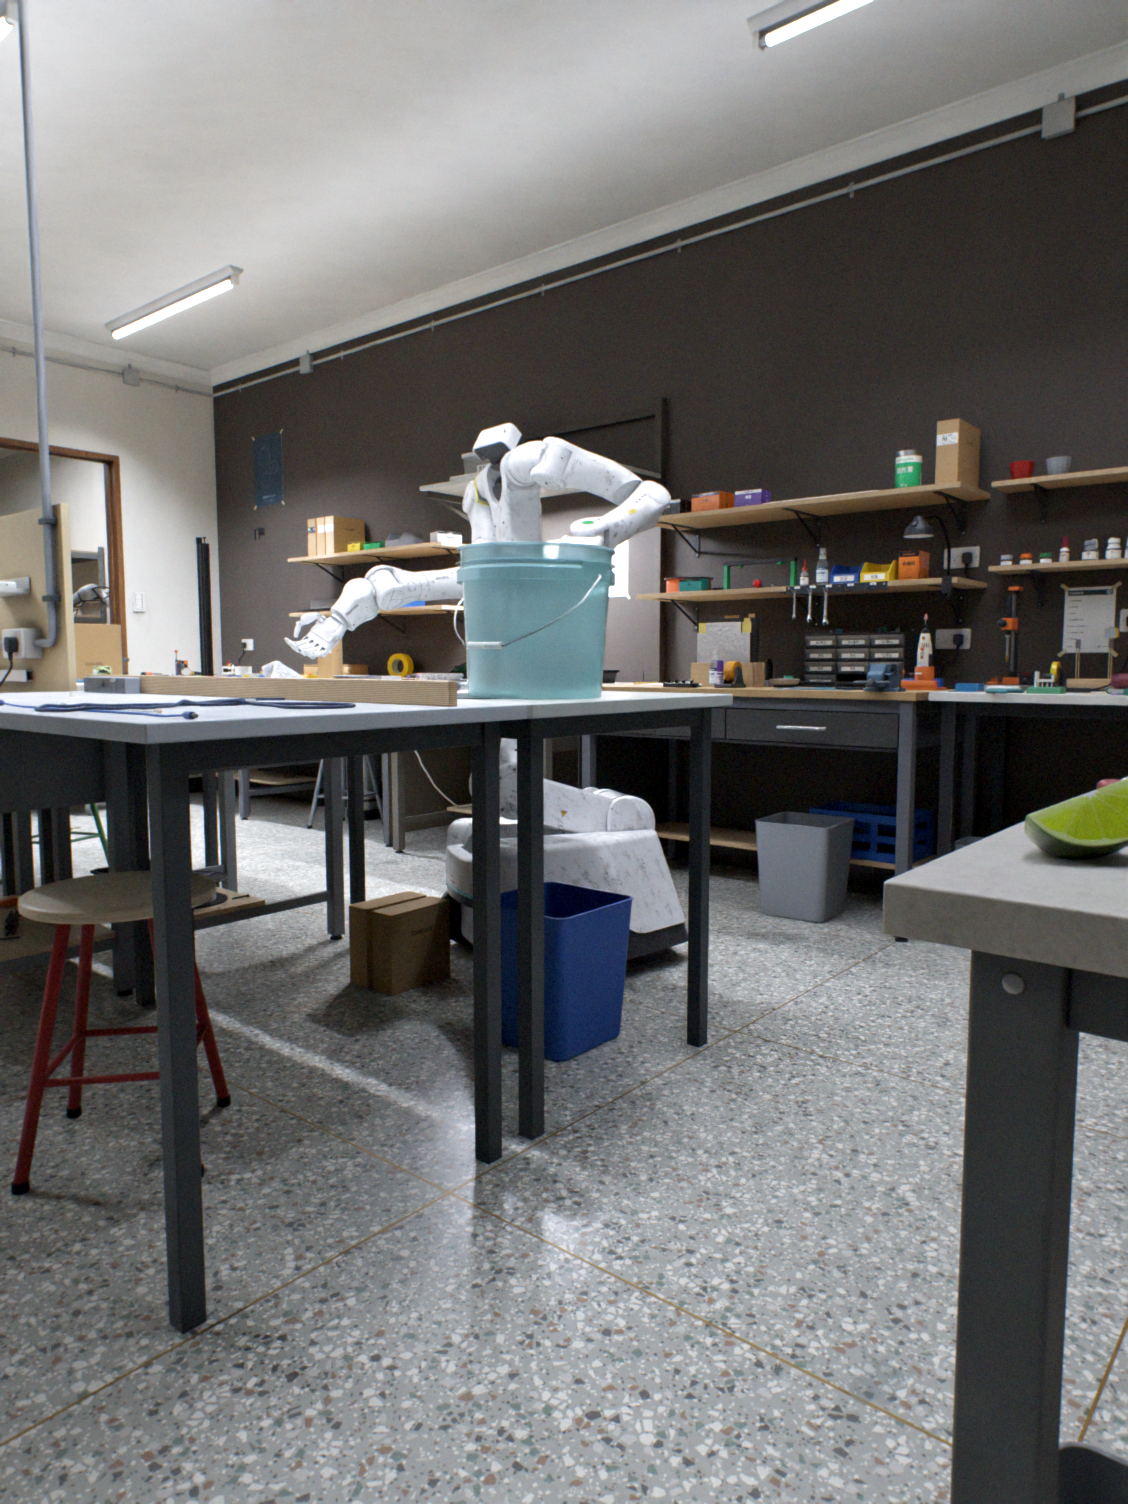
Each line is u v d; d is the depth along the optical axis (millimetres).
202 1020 1832
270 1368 1183
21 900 1610
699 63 3044
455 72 3090
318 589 5774
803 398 3744
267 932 3092
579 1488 1011
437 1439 1075
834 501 3389
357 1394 1141
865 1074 2027
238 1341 1230
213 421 6358
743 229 3855
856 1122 1815
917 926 437
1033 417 3233
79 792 2425
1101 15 2818
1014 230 3230
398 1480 1021
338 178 3767
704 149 3554
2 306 5122
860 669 3512
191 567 6301
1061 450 3186
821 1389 1149
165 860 1186
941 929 431
